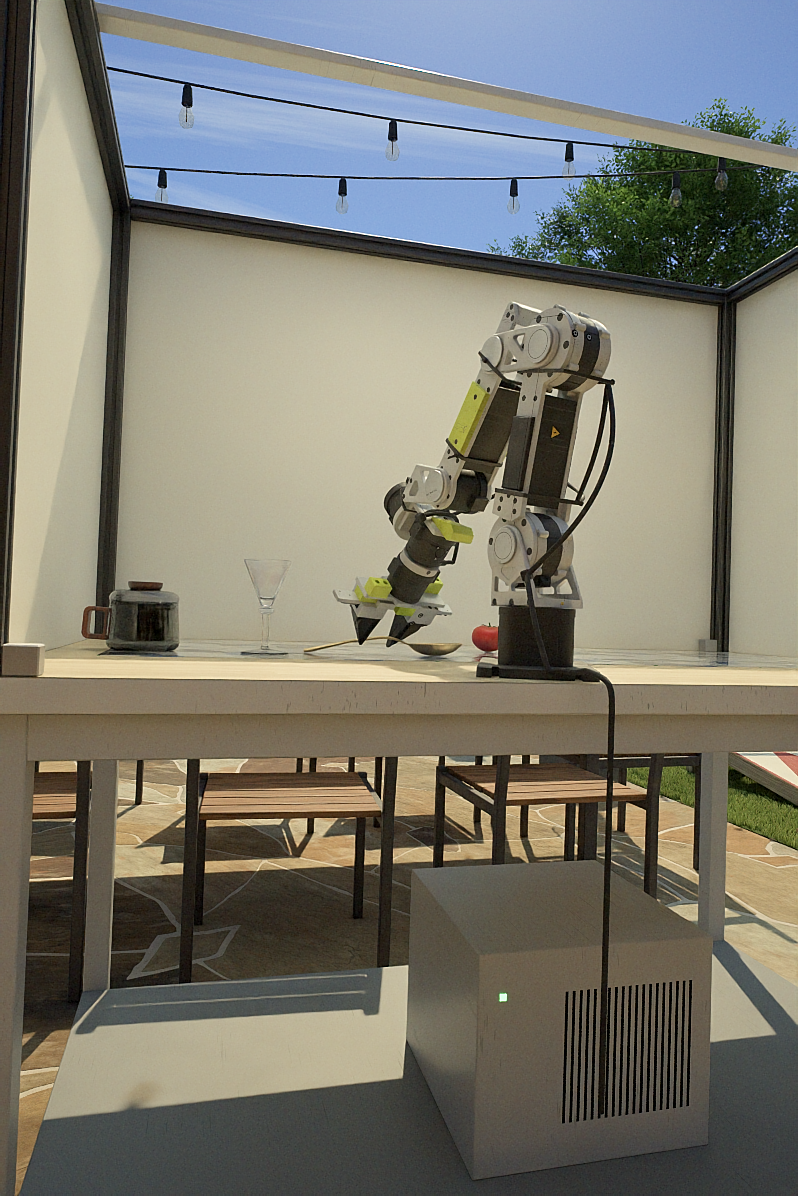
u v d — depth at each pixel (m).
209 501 1.560
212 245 1.570
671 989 1.063
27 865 0.710
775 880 2.927
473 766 2.602
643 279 1.774
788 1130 1.110
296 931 2.319
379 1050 1.278
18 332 0.698
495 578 0.942
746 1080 1.228
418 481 1.084
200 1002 1.413
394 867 2.929
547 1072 1.017
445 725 0.780
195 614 1.550
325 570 1.615
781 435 1.674
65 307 1.066
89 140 1.203
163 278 1.546
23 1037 1.708
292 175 2.809
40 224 0.897
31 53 0.704
